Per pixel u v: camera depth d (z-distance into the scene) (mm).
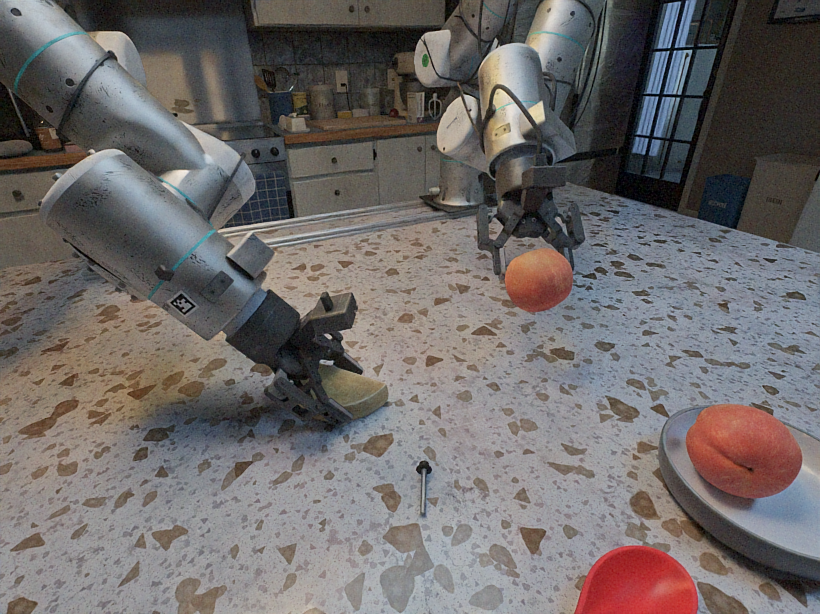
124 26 2058
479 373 582
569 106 2325
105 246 385
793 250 924
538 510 401
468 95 696
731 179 3113
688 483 374
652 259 902
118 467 458
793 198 2586
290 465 455
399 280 846
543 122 550
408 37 2630
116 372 607
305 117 2386
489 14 867
